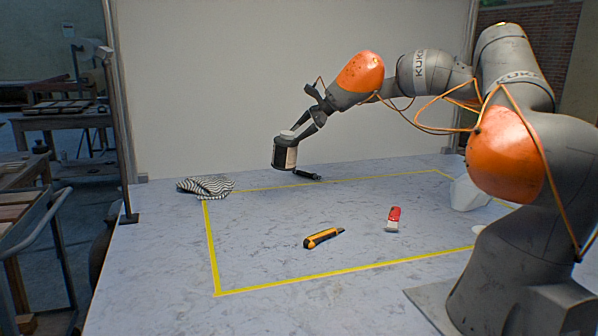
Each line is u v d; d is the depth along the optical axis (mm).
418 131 1936
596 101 2107
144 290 891
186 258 1024
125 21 1390
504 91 746
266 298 867
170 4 1418
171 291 888
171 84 1506
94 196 3444
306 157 1788
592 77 2118
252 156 1705
